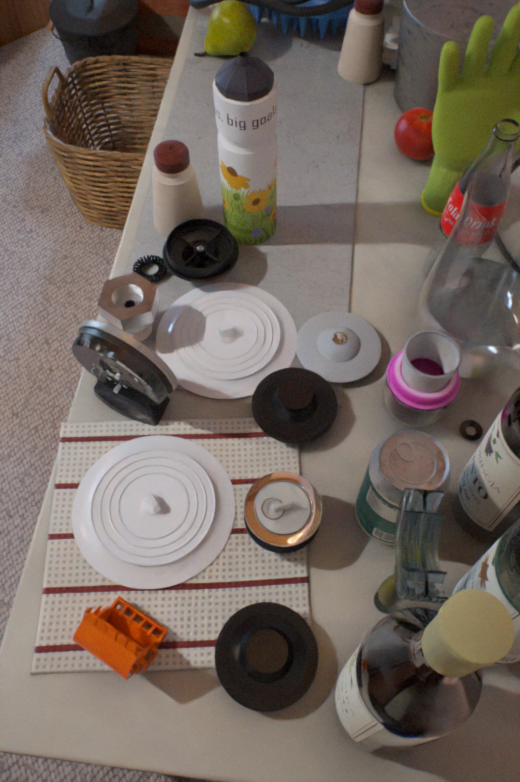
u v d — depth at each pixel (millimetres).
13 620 603
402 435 565
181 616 606
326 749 556
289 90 965
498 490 558
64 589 615
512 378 735
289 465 679
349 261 810
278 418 684
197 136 915
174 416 707
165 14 2289
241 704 557
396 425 705
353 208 853
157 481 660
